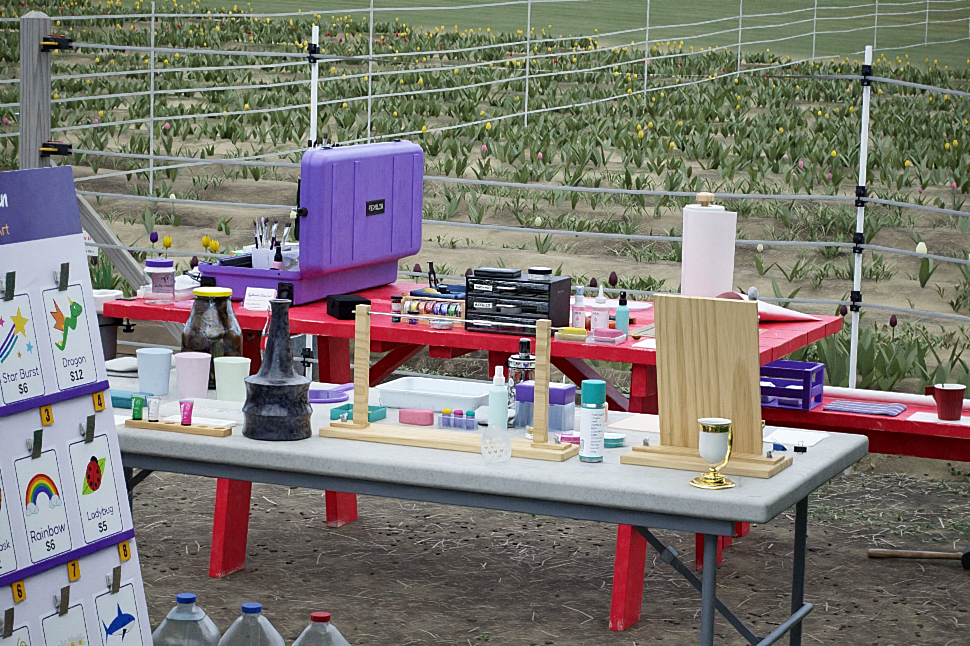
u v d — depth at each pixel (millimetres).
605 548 7163
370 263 6942
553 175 19840
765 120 26008
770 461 4508
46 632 3229
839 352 10543
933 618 6447
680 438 4618
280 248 6910
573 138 22921
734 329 4489
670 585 6731
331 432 4740
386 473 4537
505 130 24165
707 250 6788
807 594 6672
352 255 6808
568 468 4503
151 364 5159
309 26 36171
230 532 6693
